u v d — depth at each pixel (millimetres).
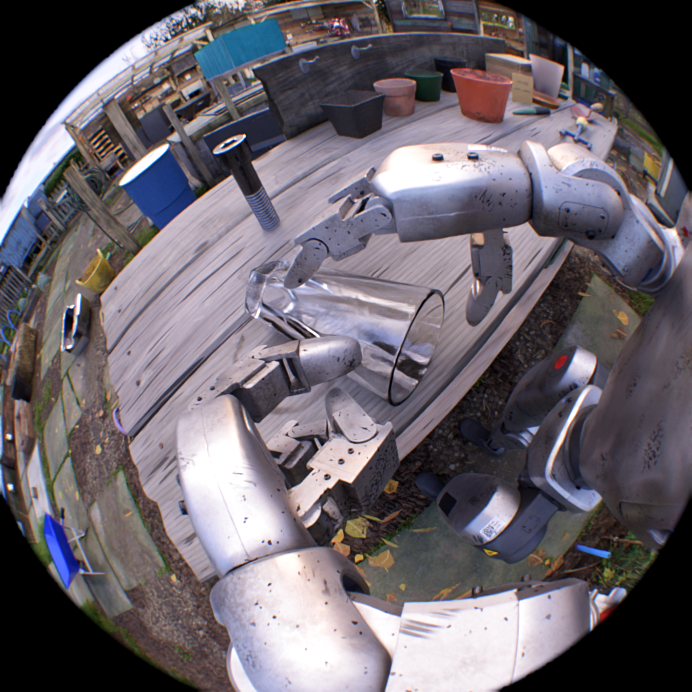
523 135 388
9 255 2561
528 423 489
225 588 55
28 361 1822
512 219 124
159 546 946
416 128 433
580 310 1033
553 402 354
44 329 2183
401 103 438
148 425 281
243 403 145
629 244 98
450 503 357
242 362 155
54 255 3500
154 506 1043
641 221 84
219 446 95
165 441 266
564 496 210
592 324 992
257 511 80
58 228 3710
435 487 865
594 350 946
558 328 1030
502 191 112
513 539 244
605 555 436
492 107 379
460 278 277
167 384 298
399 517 882
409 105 445
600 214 94
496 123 419
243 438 101
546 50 1423
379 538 861
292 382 170
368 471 113
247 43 2261
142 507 1045
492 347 825
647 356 106
